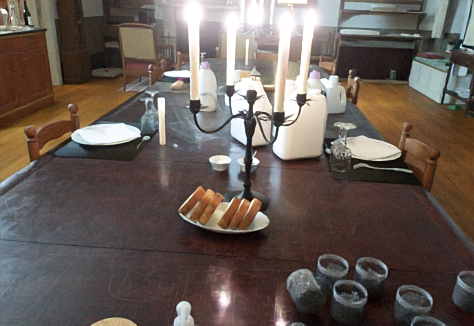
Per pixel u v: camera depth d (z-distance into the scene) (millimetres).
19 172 1288
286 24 824
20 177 1254
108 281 816
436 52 7098
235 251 929
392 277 868
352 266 899
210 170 1368
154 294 785
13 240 936
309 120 1431
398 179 1362
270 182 1296
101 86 6018
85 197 1149
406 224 1084
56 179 1252
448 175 3338
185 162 1426
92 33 6957
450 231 1060
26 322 704
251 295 794
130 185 1233
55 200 1125
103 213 1068
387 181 1342
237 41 5428
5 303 745
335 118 2083
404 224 1084
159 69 3087
